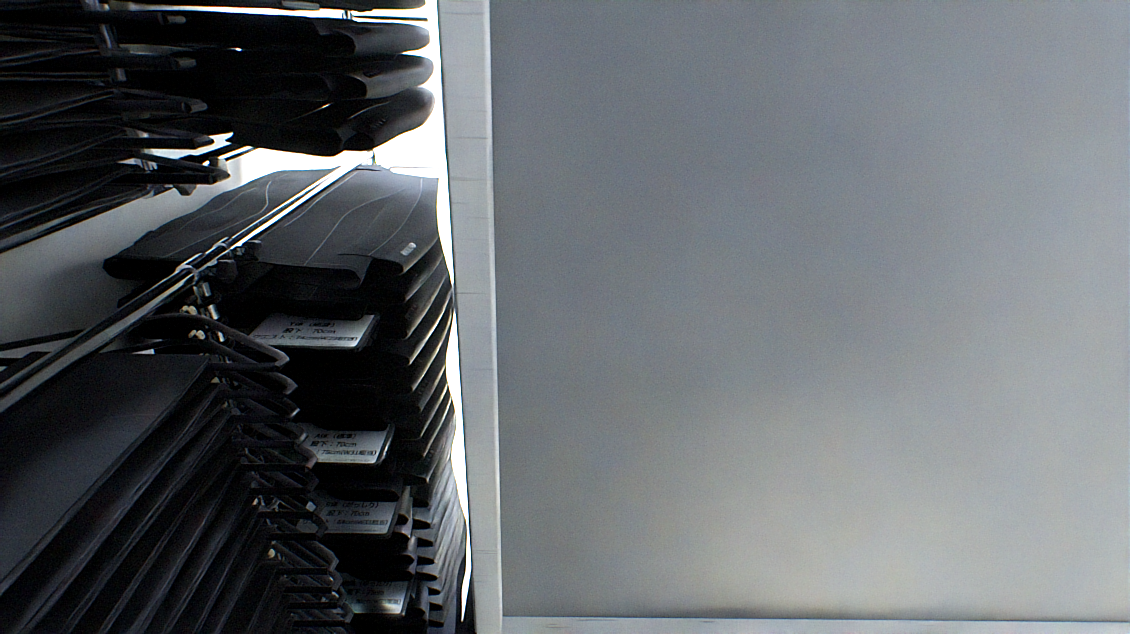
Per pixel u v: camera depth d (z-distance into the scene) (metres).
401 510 1.266
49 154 0.476
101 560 0.537
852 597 0.873
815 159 0.538
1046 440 0.718
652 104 0.512
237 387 0.954
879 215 0.567
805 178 0.547
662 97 0.509
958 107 0.516
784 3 0.473
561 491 0.752
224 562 0.752
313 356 1.068
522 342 0.635
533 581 0.843
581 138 0.526
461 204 0.518
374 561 1.349
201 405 0.684
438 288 1.303
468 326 0.582
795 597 0.871
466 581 0.937
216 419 0.720
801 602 0.877
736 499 0.763
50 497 0.494
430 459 1.335
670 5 0.473
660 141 0.528
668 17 0.477
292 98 0.819
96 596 0.552
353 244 1.074
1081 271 0.601
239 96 0.841
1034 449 0.726
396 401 1.185
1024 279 0.604
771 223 0.569
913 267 0.596
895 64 0.498
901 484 0.753
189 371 0.669
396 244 1.094
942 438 0.714
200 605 0.699
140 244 1.013
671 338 0.635
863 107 0.515
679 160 0.537
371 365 1.066
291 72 0.858
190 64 0.550
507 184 0.546
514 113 0.514
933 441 0.717
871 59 0.496
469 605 1.504
